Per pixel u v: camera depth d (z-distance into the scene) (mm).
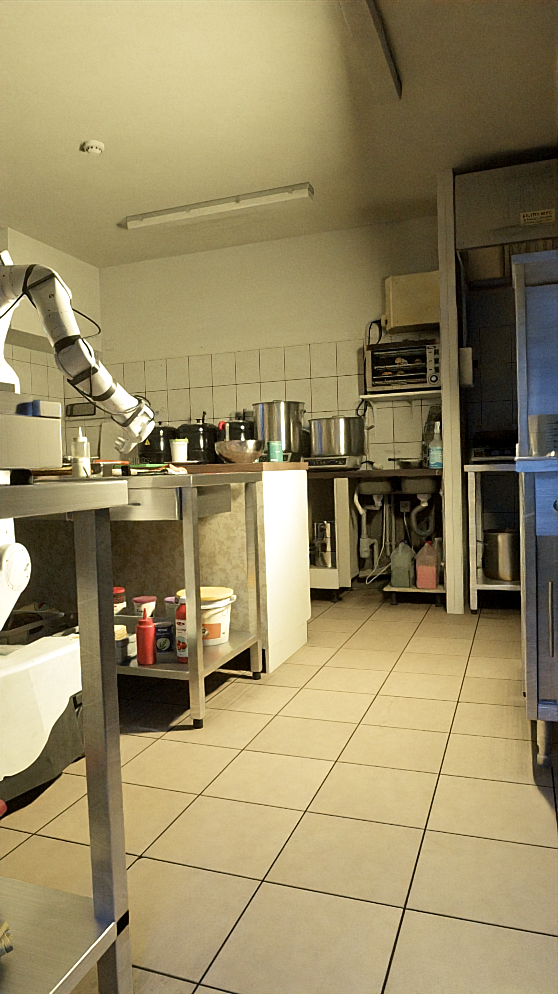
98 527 986
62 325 1832
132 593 3089
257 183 3922
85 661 997
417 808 1698
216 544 2926
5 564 1926
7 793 1682
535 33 2588
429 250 4527
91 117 3119
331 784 1846
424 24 2522
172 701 2564
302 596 3320
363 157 3628
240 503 2876
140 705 2529
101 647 988
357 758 2007
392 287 4386
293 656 3131
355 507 4709
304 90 2956
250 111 3119
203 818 1684
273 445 3216
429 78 2887
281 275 4904
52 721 1846
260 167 3712
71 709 1948
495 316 4401
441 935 1229
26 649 1952
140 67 2742
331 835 1587
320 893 1368
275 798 1778
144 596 2921
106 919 1009
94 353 1892
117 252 5066
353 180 3920
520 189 3494
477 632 3457
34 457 864
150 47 2612
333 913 1303
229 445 2918
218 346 5109
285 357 4921
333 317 4785
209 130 3284
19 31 2480
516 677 2711
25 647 1976
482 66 2805
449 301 3834
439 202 3824
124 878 1031
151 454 4981
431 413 4507
